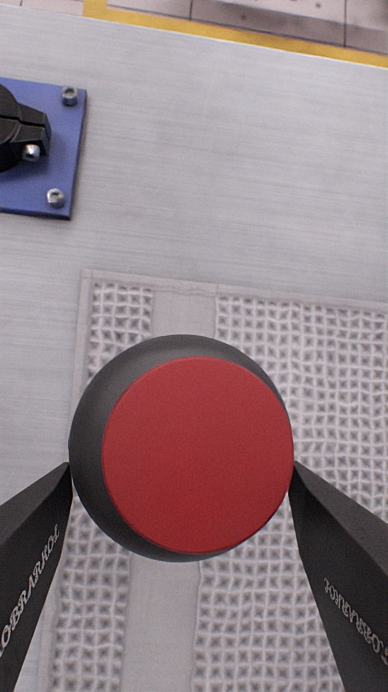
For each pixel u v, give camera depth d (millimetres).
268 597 253
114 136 286
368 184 304
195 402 85
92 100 288
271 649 249
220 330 273
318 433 271
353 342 282
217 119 297
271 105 304
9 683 88
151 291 271
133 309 268
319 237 294
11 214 271
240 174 293
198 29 1333
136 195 282
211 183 290
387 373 282
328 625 99
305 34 1378
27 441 253
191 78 300
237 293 278
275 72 308
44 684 233
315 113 307
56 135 275
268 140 300
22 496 101
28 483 249
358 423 275
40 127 254
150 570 247
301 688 248
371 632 81
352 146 307
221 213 288
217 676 243
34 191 268
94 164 282
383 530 89
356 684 87
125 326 266
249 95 303
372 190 304
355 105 312
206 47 305
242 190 292
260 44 1352
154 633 243
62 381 260
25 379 257
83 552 245
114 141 286
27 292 265
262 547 257
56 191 264
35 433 254
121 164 284
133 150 287
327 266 291
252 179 294
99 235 276
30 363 259
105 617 241
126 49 297
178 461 83
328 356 279
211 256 282
